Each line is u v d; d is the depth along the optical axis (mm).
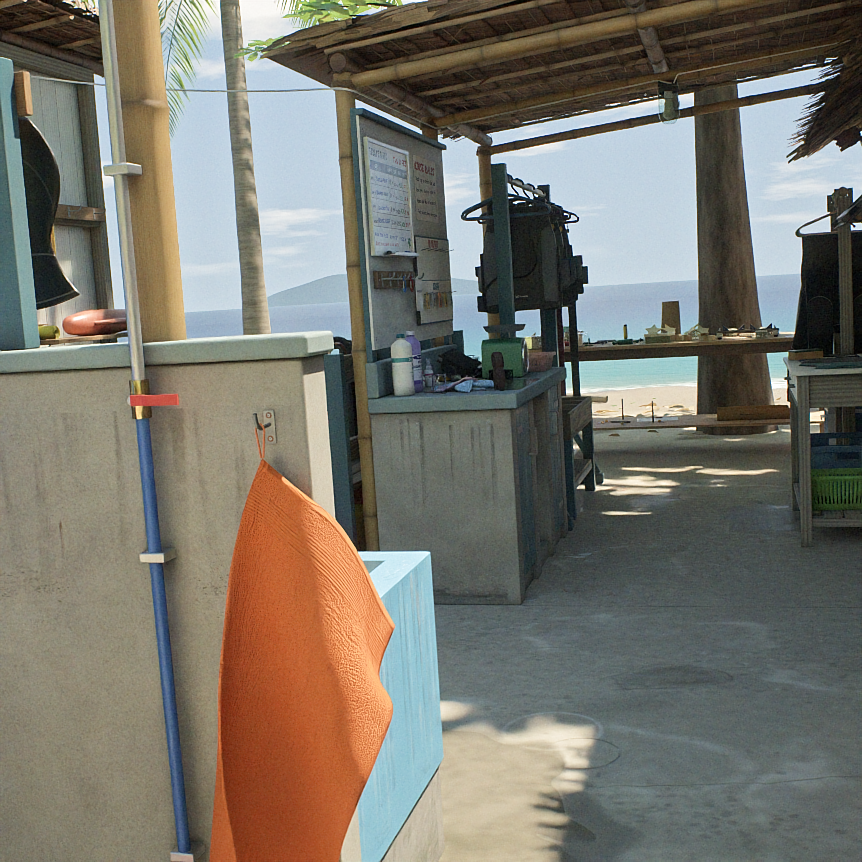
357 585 1778
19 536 1891
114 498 1835
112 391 1810
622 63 5650
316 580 1721
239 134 13906
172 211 1796
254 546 1739
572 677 3615
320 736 1714
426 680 2404
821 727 3081
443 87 5729
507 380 4954
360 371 4642
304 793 1777
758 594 4414
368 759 1711
